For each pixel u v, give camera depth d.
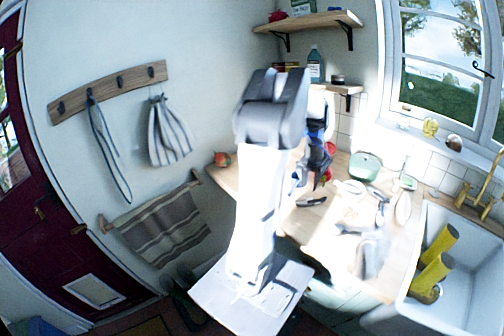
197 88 0.705
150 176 0.689
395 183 0.551
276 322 0.264
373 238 0.417
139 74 0.500
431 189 0.513
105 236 0.576
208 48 0.658
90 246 0.543
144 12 0.404
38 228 0.297
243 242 0.268
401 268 0.304
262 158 0.230
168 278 0.841
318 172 0.484
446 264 0.261
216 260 1.175
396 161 0.660
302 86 0.213
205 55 0.664
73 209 0.452
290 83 0.217
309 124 0.478
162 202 0.675
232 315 0.283
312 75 0.728
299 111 0.221
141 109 0.572
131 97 0.526
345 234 0.453
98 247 0.580
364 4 0.448
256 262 0.261
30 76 0.161
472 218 0.304
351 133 0.810
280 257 0.416
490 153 0.292
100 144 0.470
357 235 0.425
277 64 0.829
